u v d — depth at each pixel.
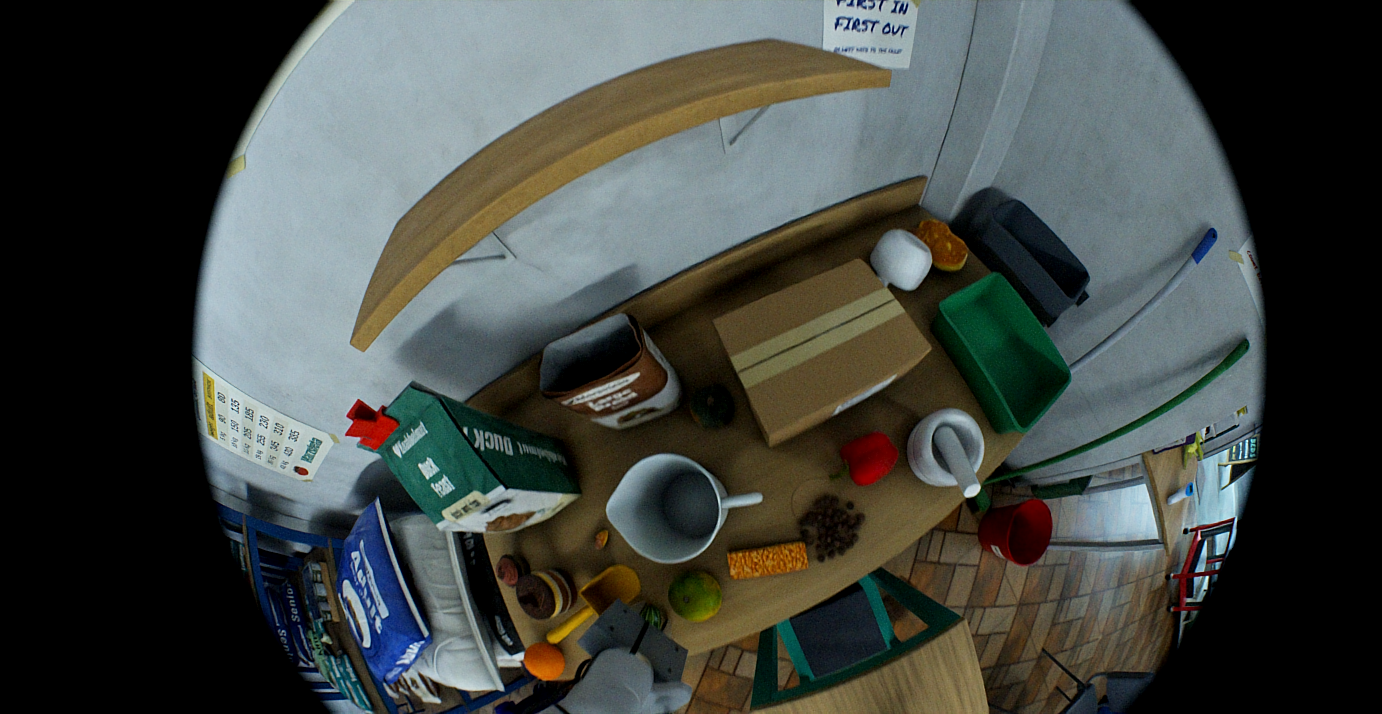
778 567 0.393
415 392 0.247
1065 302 0.415
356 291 0.222
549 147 0.165
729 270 0.585
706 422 0.480
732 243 0.564
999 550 0.792
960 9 0.220
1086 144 0.272
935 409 0.470
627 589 0.408
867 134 0.458
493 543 0.456
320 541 0.280
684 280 0.549
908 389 0.493
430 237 0.151
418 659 0.236
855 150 0.483
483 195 0.155
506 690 0.590
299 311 0.150
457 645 0.301
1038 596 0.732
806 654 0.729
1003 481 1.026
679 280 0.544
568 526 0.466
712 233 0.520
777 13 0.229
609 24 0.185
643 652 0.256
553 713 0.112
